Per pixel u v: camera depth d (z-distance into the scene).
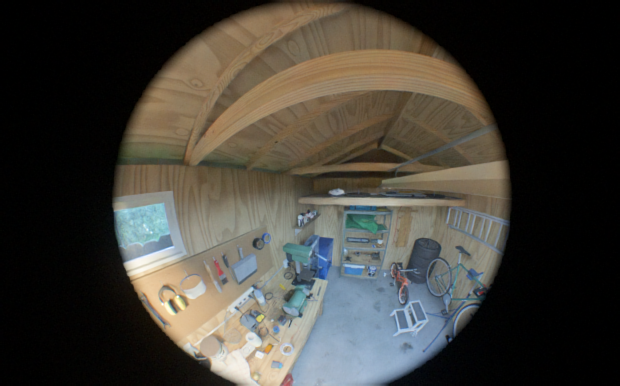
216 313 0.382
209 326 0.280
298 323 0.616
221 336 0.296
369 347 0.534
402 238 1.793
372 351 0.461
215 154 0.612
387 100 0.684
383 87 0.110
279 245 1.327
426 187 0.262
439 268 1.081
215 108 0.318
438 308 0.566
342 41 0.184
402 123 1.004
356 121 0.985
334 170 1.272
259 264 0.942
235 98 0.337
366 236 2.231
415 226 1.779
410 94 0.467
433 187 0.224
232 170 0.725
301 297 0.798
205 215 0.526
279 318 0.597
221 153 0.644
